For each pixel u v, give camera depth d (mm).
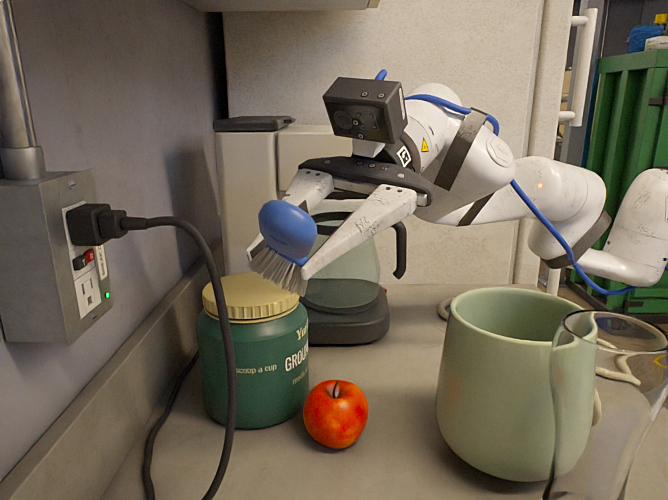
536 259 1015
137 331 575
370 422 568
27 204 323
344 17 886
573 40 9393
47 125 409
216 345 528
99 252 396
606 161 3058
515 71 907
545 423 426
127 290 563
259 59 910
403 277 1033
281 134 644
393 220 421
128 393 519
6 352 358
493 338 426
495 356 427
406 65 908
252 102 933
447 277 1031
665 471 490
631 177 2683
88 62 475
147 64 622
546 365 415
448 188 560
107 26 514
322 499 459
